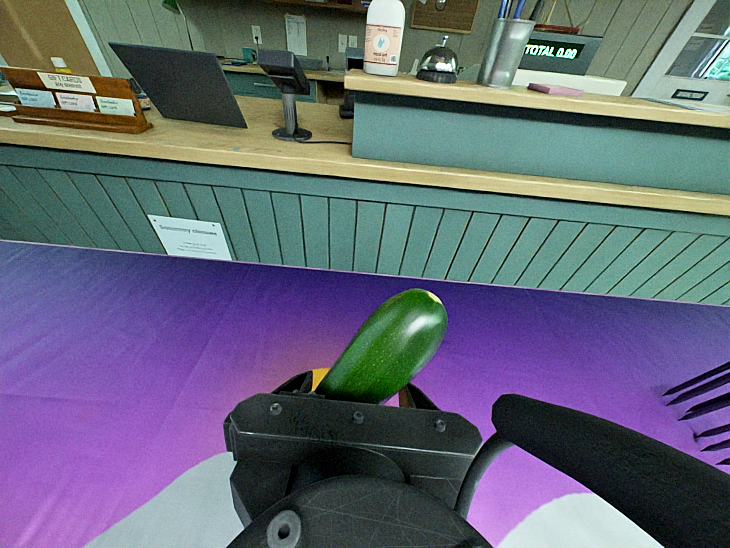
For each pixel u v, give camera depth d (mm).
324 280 559
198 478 302
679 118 503
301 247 816
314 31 2199
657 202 619
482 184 615
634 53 2171
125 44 550
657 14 2012
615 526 299
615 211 662
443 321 161
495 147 595
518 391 409
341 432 109
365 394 162
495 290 577
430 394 395
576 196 621
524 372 434
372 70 528
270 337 446
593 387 424
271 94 2099
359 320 488
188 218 767
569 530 293
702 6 1957
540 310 543
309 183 661
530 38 634
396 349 155
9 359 386
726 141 559
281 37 2238
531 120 554
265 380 392
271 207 725
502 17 493
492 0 2015
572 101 495
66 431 326
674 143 567
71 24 896
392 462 122
